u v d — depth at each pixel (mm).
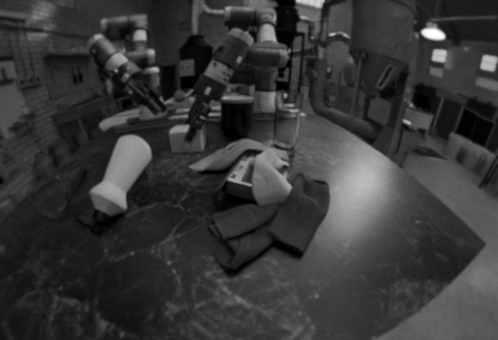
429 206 292
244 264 205
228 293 173
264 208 249
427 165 2581
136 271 180
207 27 5854
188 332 132
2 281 97
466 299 625
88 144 539
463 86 3953
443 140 5117
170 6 4954
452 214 265
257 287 180
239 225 231
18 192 1189
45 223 208
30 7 732
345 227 256
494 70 2486
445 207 287
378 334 121
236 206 292
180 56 3833
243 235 237
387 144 2254
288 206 247
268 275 194
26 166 1329
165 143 509
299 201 251
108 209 218
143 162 277
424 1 3208
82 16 1743
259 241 217
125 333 117
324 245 229
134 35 408
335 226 258
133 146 257
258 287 180
